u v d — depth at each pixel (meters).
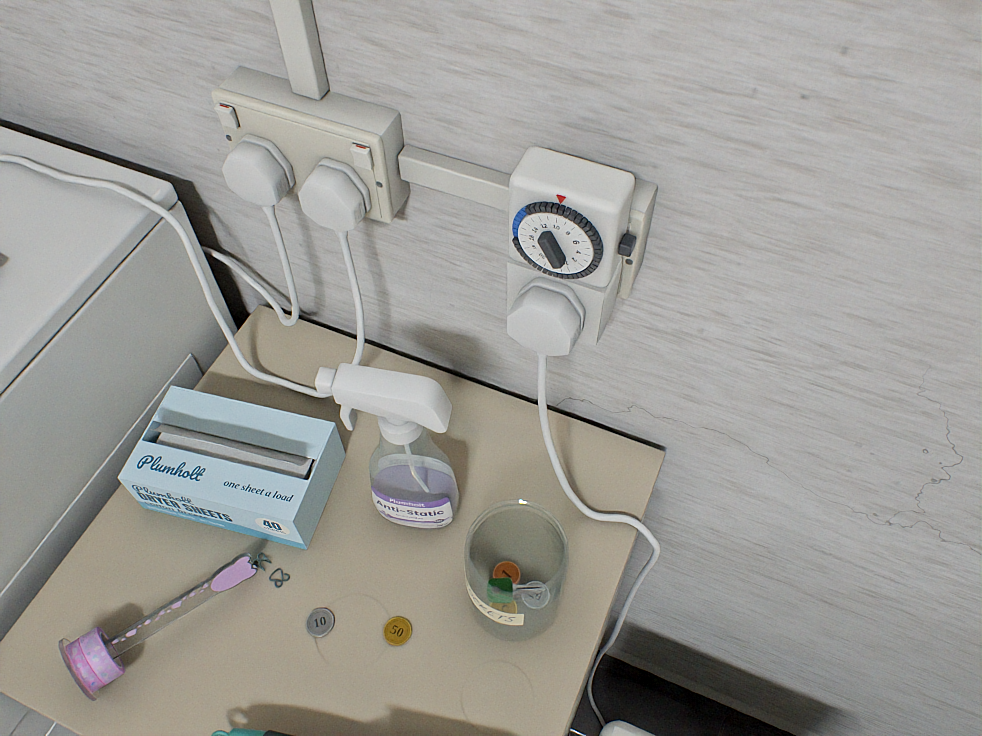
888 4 0.411
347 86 0.612
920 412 0.630
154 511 0.769
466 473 0.787
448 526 0.757
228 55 0.639
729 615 1.074
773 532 0.862
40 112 0.816
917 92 0.440
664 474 0.862
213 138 0.731
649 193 0.557
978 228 0.488
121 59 0.698
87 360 0.720
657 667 1.354
